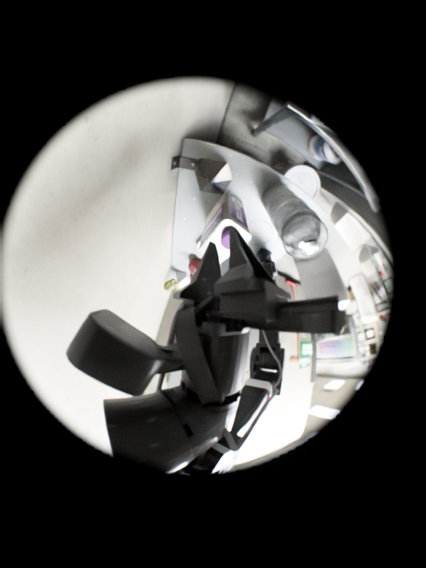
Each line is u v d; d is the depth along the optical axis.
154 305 0.506
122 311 0.204
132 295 0.238
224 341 0.064
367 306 0.635
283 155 0.466
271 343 0.205
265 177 0.186
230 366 0.058
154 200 0.192
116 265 0.150
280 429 0.428
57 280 0.058
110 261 0.133
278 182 0.183
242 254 0.073
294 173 0.387
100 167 0.058
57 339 0.057
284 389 0.739
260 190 0.217
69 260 0.068
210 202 0.286
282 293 0.054
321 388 1.395
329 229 0.757
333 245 0.868
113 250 0.133
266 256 0.353
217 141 0.524
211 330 0.059
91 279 0.104
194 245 0.456
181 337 0.059
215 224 0.197
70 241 0.064
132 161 0.089
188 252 0.503
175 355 0.062
